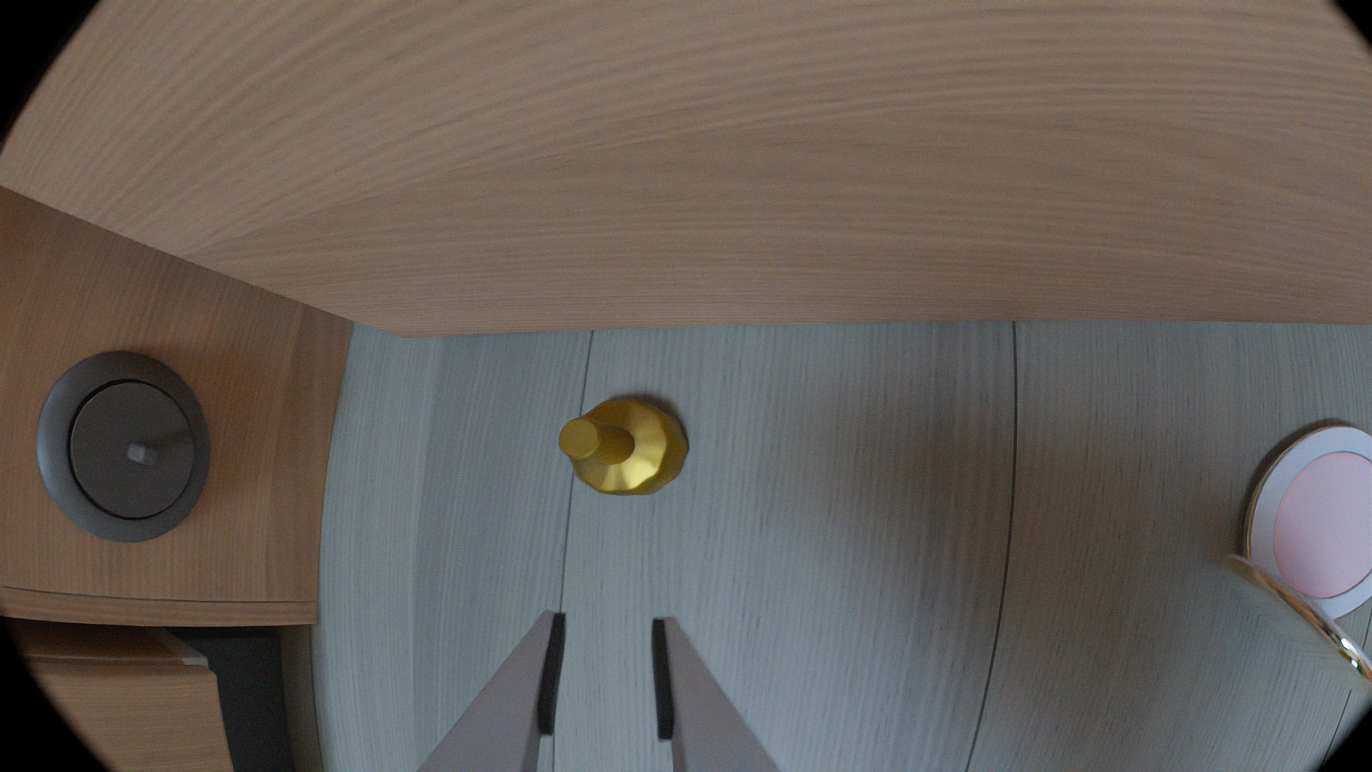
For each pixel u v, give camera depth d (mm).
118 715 152
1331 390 167
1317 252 121
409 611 270
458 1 77
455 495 276
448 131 117
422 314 258
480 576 262
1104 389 202
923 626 202
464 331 284
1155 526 183
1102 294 179
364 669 272
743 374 247
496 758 66
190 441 221
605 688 231
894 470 220
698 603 229
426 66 94
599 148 124
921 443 219
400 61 92
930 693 194
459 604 262
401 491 288
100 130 96
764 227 159
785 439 235
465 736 70
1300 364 175
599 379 267
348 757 263
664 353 260
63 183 118
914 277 183
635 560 242
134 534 193
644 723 222
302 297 239
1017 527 201
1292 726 135
